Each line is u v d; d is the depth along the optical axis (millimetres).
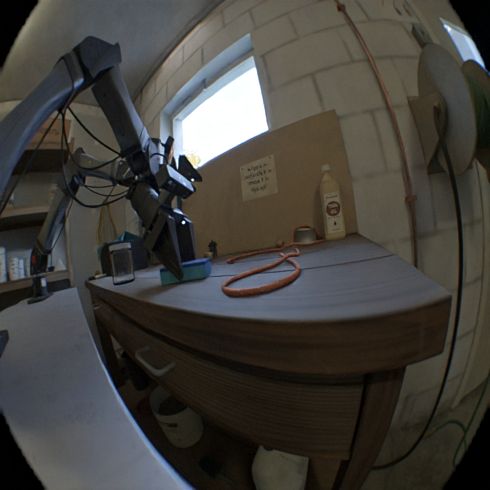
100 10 371
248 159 734
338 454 113
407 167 390
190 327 161
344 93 505
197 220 921
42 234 287
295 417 140
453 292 291
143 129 319
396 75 359
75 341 99
